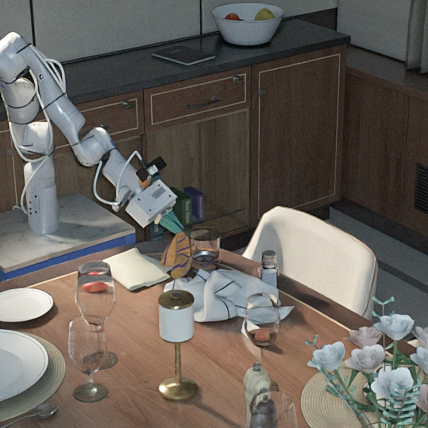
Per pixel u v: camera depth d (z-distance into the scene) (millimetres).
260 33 4284
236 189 4511
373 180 4647
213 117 4225
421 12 4418
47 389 2300
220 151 4541
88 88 3863
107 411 2230
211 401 2259
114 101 3904
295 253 2959
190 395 2263
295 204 4617
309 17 4814
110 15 4196
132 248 2917
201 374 2353
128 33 4270
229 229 4475
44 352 2396
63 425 2187
